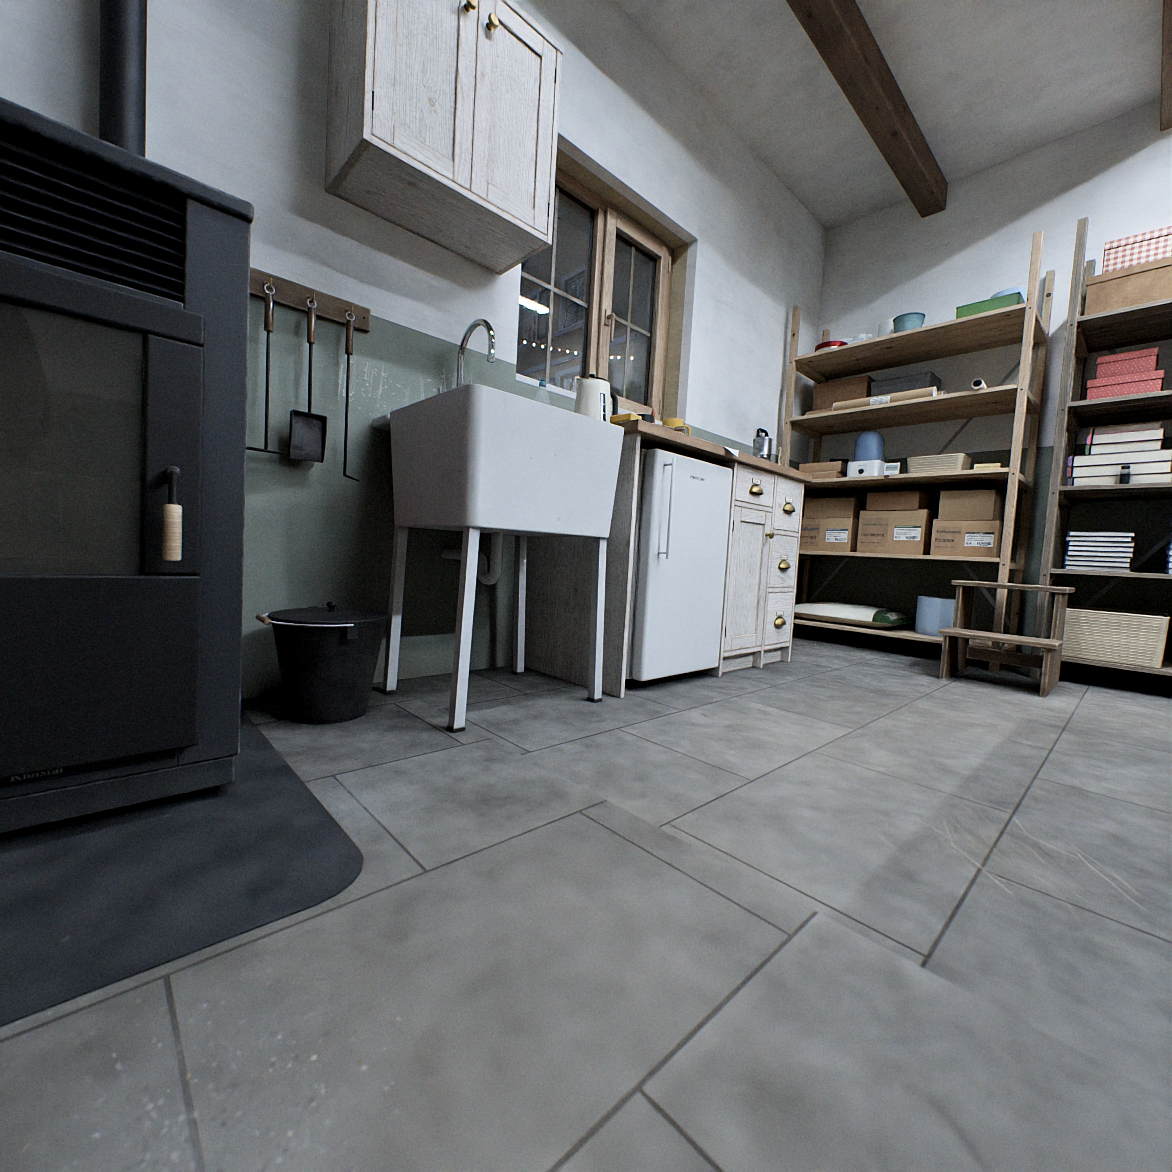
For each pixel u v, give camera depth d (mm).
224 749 936
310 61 1499
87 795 821
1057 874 853
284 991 552
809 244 3549
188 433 839
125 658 809
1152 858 920
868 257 3500
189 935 618
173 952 592
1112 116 2658
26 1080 450
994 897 783
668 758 1250
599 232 2474
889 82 2474
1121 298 2352
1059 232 2813
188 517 847
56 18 1165
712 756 1278
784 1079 489
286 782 1014
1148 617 2244
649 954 632
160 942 605
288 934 631
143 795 867
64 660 763
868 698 1934
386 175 1466
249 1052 485
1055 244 2824
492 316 1961
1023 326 2731
